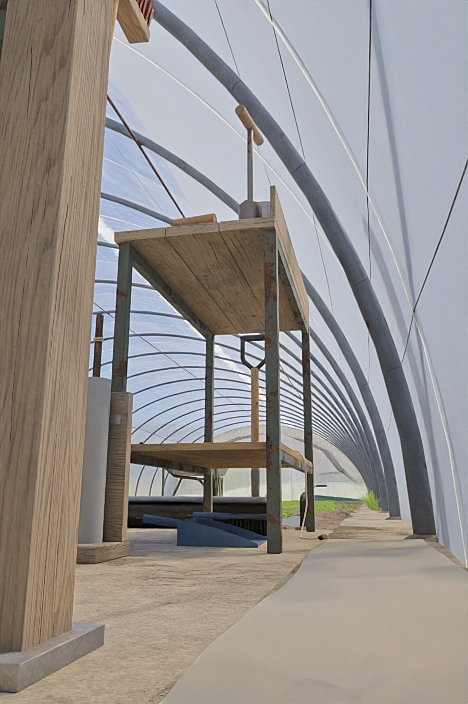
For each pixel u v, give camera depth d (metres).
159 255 1.560
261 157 2.313
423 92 0.629
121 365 1.403
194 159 3.569
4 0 0.539
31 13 0.507
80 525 1.088
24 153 0.471
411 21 0.598
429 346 0.957
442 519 1.253
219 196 3.658
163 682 0.364
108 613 0.582
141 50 2.629
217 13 1.665
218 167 3.281
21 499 0.399
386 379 1.588
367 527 2.178
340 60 0.934
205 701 0.297
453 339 0.774
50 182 0.458
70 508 0.445
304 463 1.716
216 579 0.829
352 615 0.515
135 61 2.811
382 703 0.294
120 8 1.471
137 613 0.582
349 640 0.423
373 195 1.067
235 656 0.380
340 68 0.952
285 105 1.600
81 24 0.505
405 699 0.301
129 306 1.459
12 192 0.464
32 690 0.348
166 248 1.516
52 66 0.487
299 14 1.048
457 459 0.890
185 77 2.462
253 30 1.446
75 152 0.482
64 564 0.432
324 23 0.937
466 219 0.603
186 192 4.425
